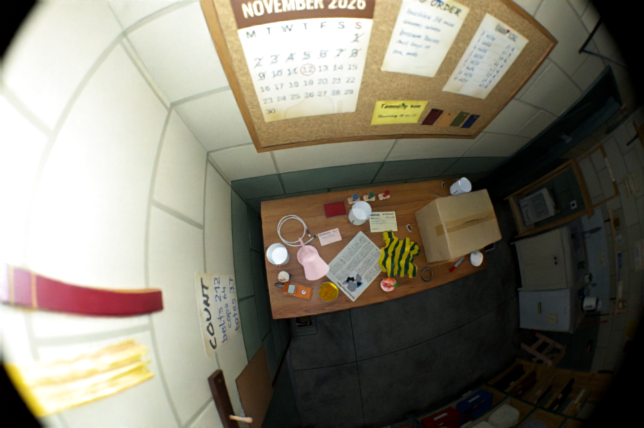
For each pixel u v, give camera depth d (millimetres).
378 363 1517
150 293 205
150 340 225
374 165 866
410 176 1033
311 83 404
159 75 293
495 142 727
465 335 1550
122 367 121
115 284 191
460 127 595
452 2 191
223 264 616
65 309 73
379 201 1070
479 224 797
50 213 97
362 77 399
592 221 783
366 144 699
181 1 170
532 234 1691
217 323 467
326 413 1348
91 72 130
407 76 395
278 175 836
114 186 216
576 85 238
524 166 1302
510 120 553
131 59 210
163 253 328
